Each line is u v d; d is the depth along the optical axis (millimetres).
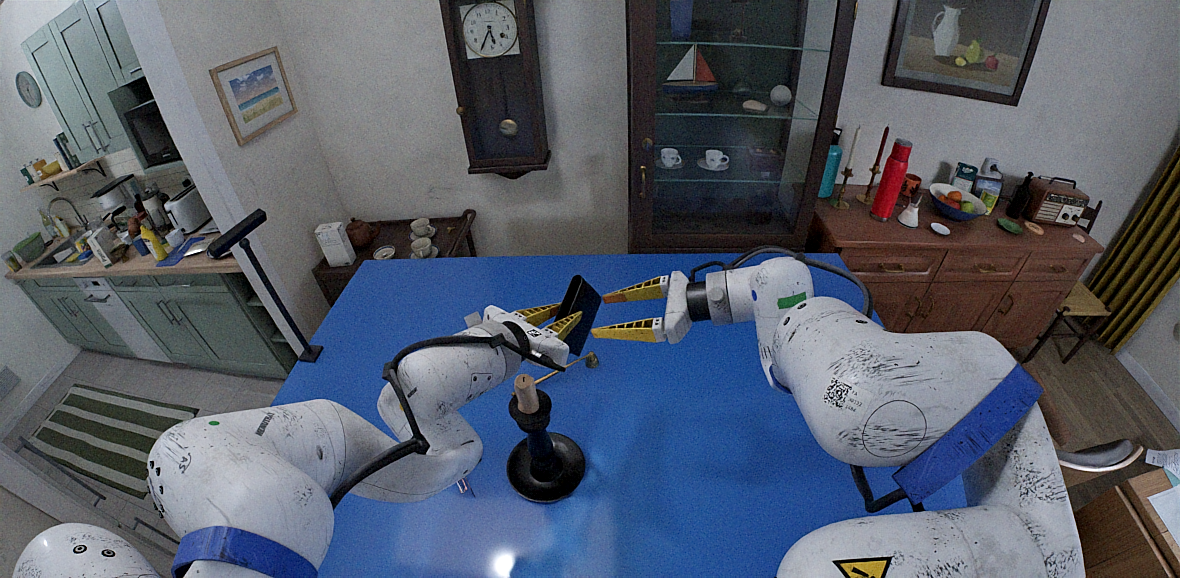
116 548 160
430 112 1652
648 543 689
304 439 274
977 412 172
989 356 182
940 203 1375
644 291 654
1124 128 1208
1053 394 1557
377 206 1968
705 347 1051
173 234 1618
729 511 718
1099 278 1701
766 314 457
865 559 151
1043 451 145
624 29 1398
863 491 255
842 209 1496
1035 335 1556
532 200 1896
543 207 1916
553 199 1885
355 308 1270
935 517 162
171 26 913
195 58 1030
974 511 158
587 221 1946
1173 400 1204
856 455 204
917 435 185
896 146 1250
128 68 1182
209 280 1598
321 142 1755
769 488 742
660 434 870
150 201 1723
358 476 301
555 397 969
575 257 1395
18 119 1608
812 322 287
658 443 853
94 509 756
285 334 1659
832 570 154
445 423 439
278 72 1422
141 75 1206
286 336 1667
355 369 1067
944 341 200
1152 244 1327
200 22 1017
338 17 1393
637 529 712
